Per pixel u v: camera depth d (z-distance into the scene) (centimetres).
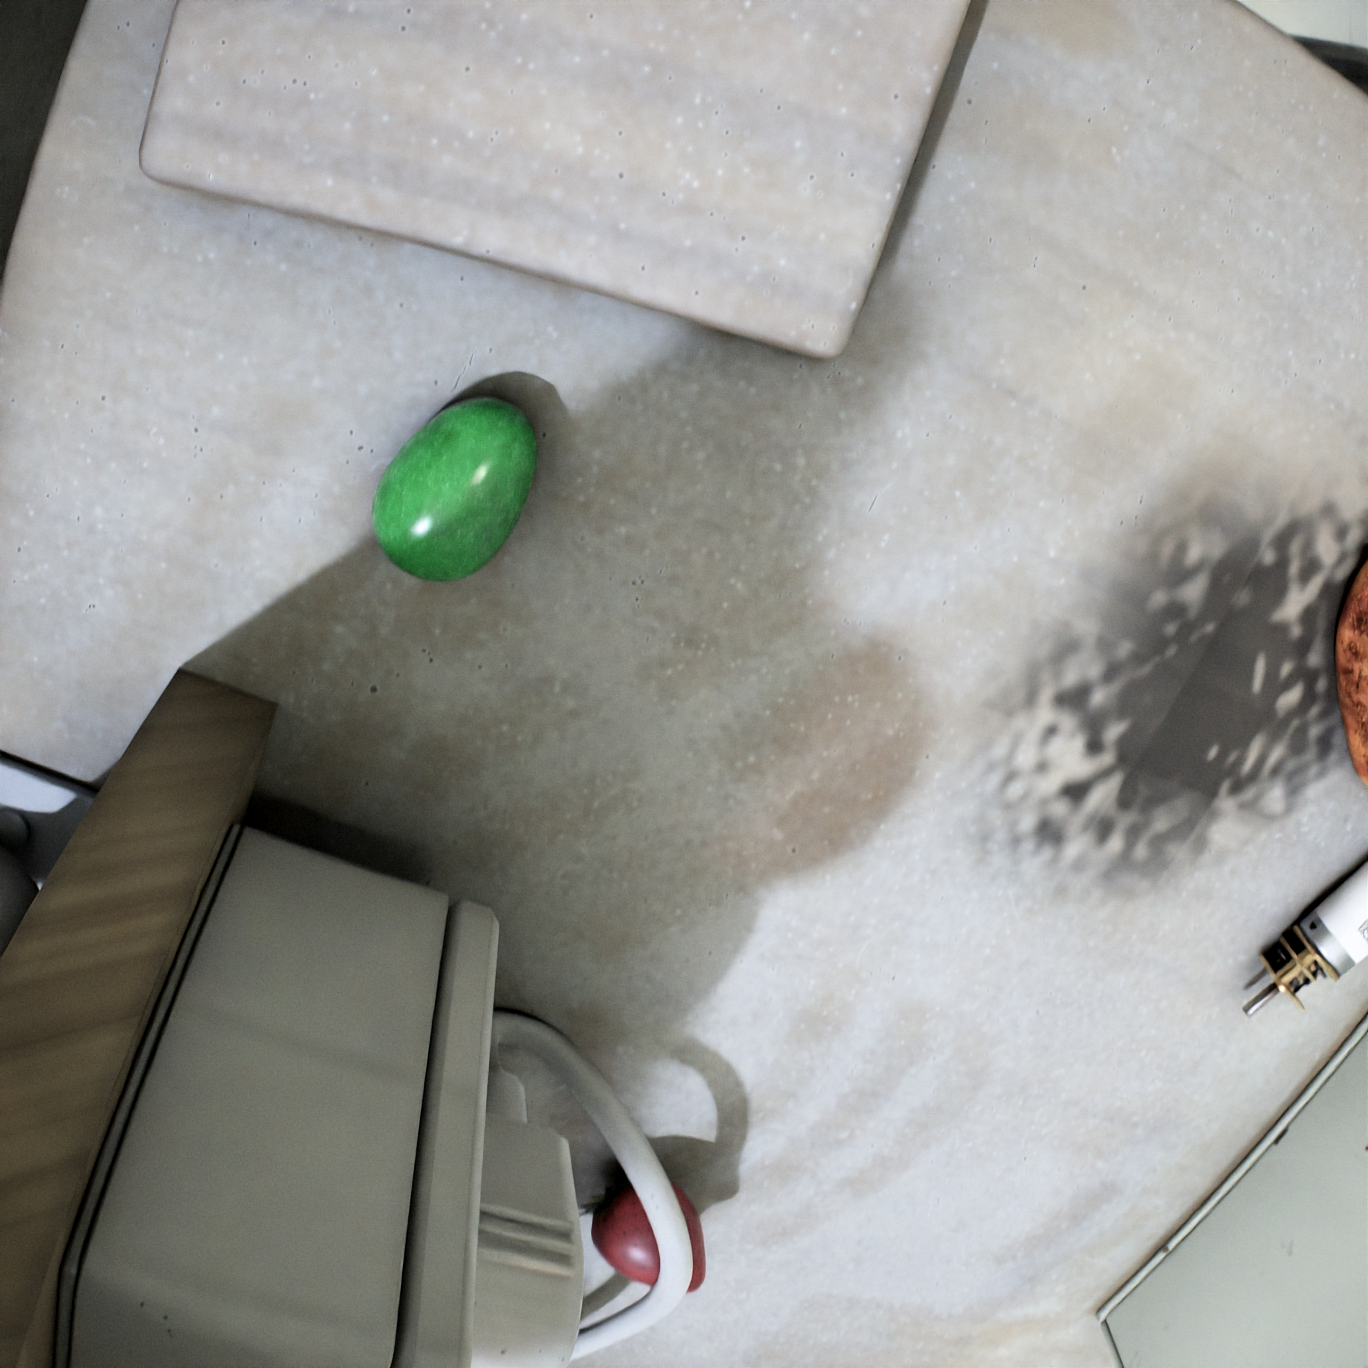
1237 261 17.1
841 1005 22.9
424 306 16.7
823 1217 25.9
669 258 14.0
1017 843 21.5
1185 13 15.4
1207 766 21.1
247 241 16.0
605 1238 22.9
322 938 15.8
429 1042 15.1
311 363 16.9
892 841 21.3
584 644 19.2
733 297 14.2
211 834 15.6
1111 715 20.5
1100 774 21.0
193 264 16.0
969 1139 25.1
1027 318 17.4
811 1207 25.7
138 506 17.5
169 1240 10.6
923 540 18.8
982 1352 29.5
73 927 12.9
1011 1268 27.6
